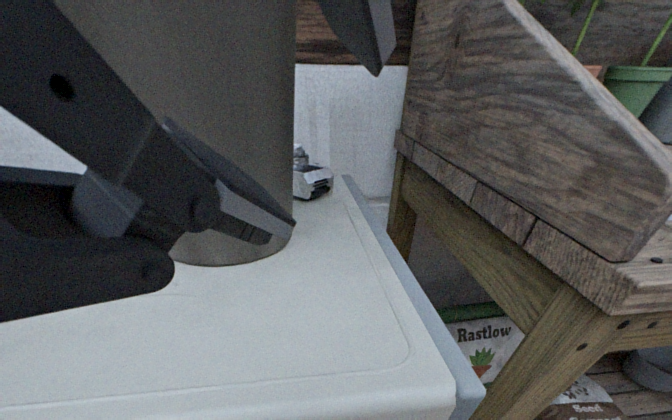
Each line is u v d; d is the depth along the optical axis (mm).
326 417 186
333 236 346
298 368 201
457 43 318
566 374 278
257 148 232
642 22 450
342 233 352
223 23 176
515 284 296
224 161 75
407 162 523
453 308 692
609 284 191
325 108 497
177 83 186
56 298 52
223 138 215
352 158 560
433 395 191
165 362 203
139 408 177
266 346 215
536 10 424
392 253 316
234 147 222
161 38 171
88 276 53
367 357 209
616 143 178
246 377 194
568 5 390
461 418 211
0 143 474
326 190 426
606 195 187
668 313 228
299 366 202
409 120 459
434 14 356
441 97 362
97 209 57
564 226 218
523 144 246
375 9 57
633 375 1084
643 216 168
